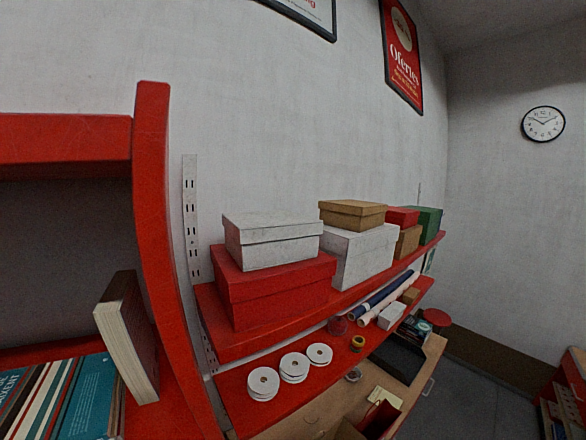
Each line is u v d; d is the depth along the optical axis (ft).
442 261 5.583
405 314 2.435
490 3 2.266
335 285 1.340
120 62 0.777
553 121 2.540
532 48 2.515
